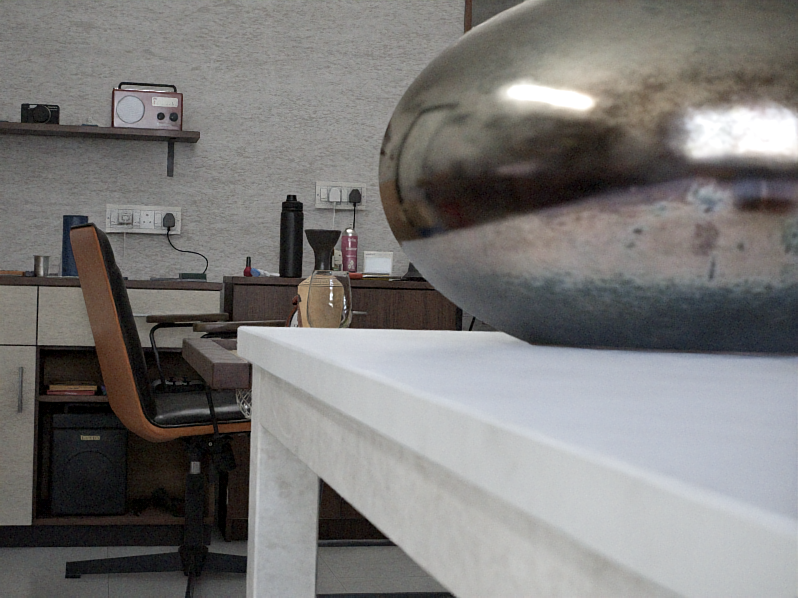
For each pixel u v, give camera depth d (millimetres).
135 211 4374
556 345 789
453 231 757
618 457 282
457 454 391
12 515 3959
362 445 575
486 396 425
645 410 393
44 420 4337
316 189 4488
